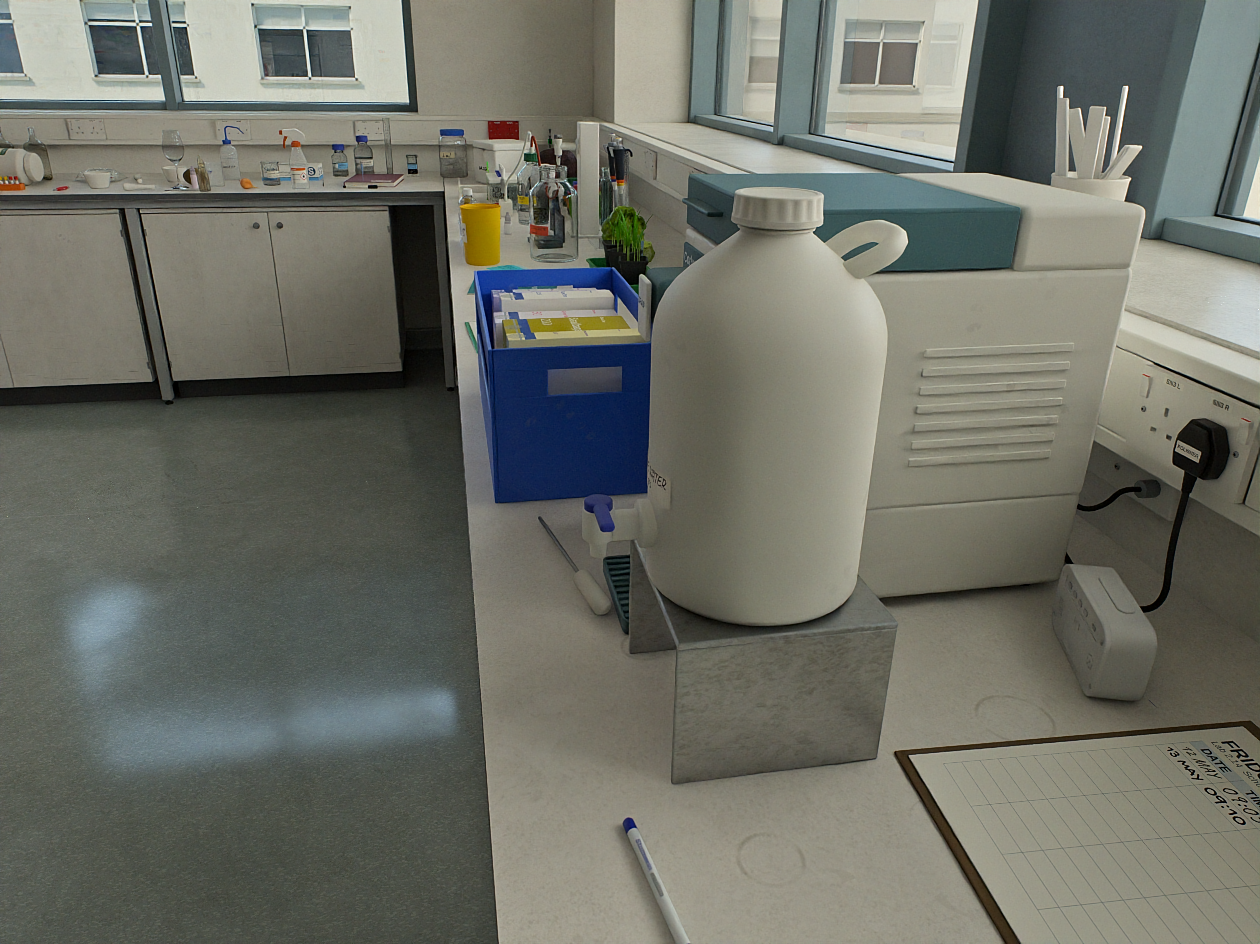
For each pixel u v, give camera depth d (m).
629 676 0.837
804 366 0.597
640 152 3.279
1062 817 0.681
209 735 2.089
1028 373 0.867
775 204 0.609
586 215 2.888
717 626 0.680
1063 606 0.892
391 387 4.300
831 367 0.602
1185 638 0.906
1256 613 0.902
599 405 1.131
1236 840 0.663
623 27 3.915
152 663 2.333
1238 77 1.380
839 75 2.817
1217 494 0.853
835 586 0.684
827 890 0.623
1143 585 0.999
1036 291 0.834
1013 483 0.914
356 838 1.820
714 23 3.934
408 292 4.747
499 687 0.819
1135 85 1.580
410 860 1.773
